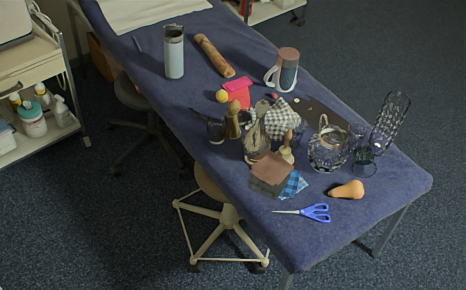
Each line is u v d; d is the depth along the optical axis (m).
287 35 3.456
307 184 1.677
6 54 2.080
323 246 1.528
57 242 2.195
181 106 1.930
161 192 2.425
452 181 2.589
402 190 1.691
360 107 2.961
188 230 2.280
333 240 1.545
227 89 2.011
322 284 2.128
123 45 2.184
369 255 2.243
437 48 3.453
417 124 2.885
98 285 2.063
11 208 2.307
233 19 2.385
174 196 2.412
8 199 2.341
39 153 2.555
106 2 2.304
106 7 2.303
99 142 2.634
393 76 3.196
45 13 2.716
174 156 2.459
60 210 2.315
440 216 2.423
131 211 2.335
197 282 2.100
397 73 3.221
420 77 3.206
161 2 2.417
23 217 2.276
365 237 2.310
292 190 1.651
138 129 2.584
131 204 2.363
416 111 2.966
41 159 2.527
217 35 2.288
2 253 2.141
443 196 2.513
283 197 1.639
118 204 2.359
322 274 2.161
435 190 2.538
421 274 2.190
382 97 3.040
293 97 2.008
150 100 2.002
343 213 1.612
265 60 2.173
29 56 2.080
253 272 2.148
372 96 3.041
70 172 2.479
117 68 2.562
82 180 2.448
